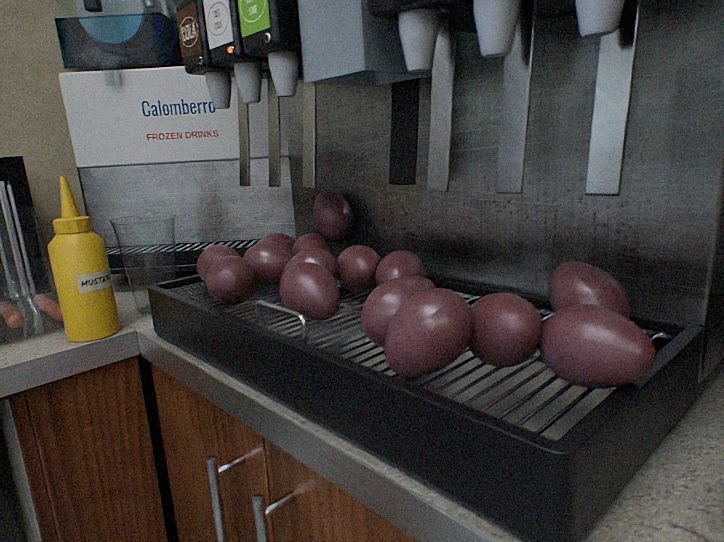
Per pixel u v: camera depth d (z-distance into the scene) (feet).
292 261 1.993
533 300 1.802
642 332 1.112
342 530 1.509
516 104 1.372
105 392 2.425
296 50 1.847
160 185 3.202
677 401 1.358
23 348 2.305
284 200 3.203
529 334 1.194
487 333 1.234
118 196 3.227
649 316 1.563
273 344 1.582
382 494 1.275
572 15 1.559
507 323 1.200
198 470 2.292
